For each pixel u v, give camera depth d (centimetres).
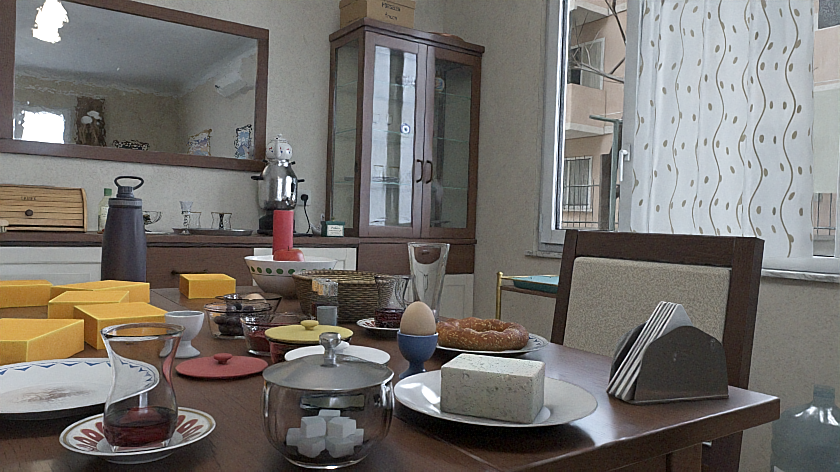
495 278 342.9
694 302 106.1
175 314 84.5
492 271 345.1
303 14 335.0
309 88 338.3
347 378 46.4
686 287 107.7
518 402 57.5
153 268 251.9
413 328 72.7
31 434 51.9
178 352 81.6
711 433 63.6
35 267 229.3
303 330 75.8
